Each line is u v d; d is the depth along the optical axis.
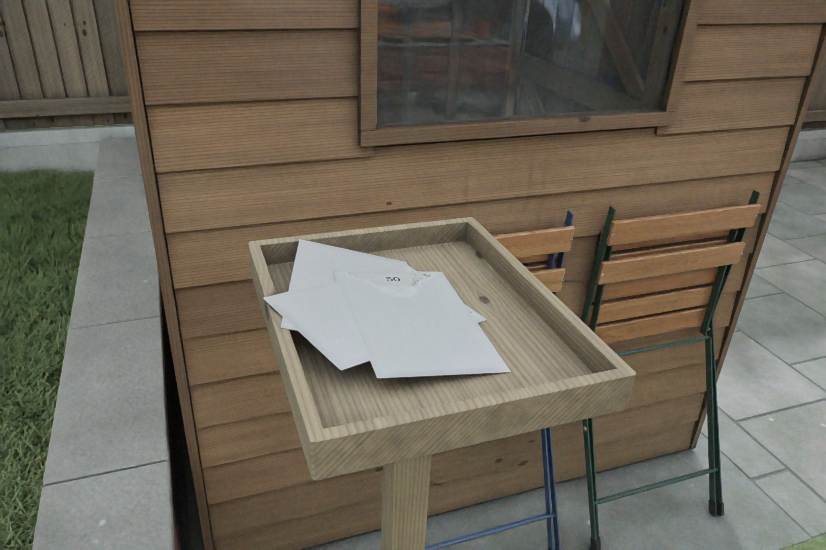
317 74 1.148
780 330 2.742
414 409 0.548
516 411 0.528
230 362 1.364
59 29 2.901
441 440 0.515
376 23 1.125
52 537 1.170
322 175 1.242
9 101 2.940
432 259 0.788
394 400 0.557
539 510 1.854
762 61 1.463
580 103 2.385
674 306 1.722
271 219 1.243
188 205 1.180
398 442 0.500
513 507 1.860
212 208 1.197
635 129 1.442
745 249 1.733
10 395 1.724
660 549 1.755
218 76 1.095
